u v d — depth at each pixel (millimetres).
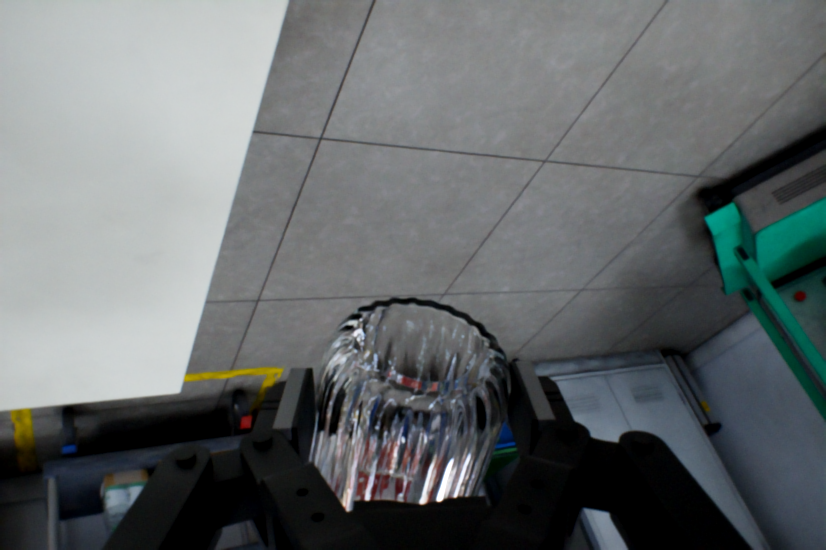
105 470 1916
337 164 1366
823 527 2872
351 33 1102
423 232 1685
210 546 158
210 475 158
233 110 239
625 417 2835
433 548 131
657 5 1265
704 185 1939
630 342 2993
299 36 1075
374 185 1462
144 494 146
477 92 1314
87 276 292
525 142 1499
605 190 1788
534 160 1570
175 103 228
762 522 3123
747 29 1406
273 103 1177
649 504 147
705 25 1355
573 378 2852
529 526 128
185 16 202
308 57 1116
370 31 1110
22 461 2092
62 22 192
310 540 125
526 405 182
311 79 1157
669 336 3100
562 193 1733
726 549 128
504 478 2881
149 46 207
